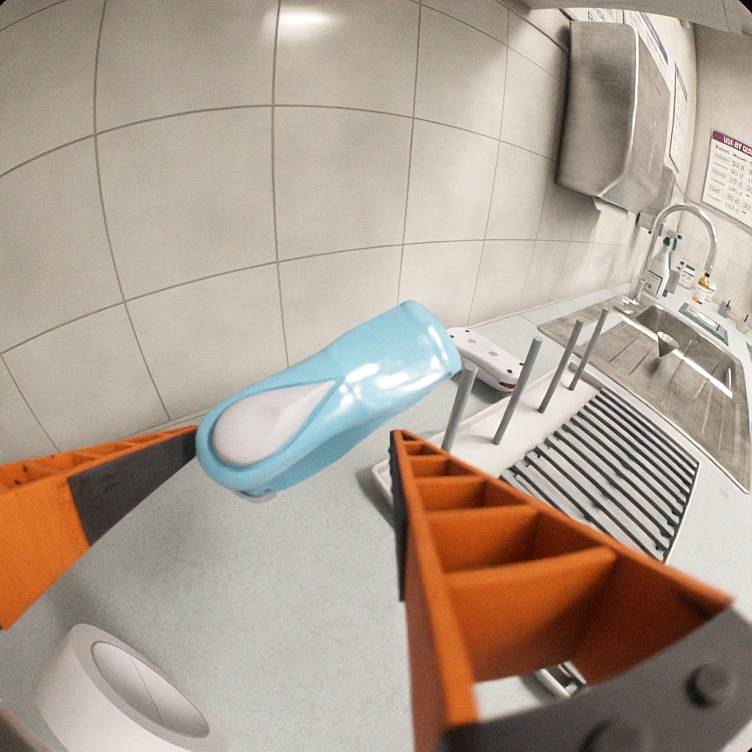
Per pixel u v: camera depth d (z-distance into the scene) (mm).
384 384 103
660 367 478
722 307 941
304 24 154
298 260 301
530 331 529
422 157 299
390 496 251
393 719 126
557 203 467
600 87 265
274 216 262
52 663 53
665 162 706
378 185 296
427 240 372
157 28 99
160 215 204
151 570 189
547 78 292
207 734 81
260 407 85
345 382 97
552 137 369
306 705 131
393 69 219
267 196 247
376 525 248
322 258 314
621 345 535
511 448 312
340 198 285
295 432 91
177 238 224
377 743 111
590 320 597
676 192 926
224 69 155
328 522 247
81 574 164
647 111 259
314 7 144
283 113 206
